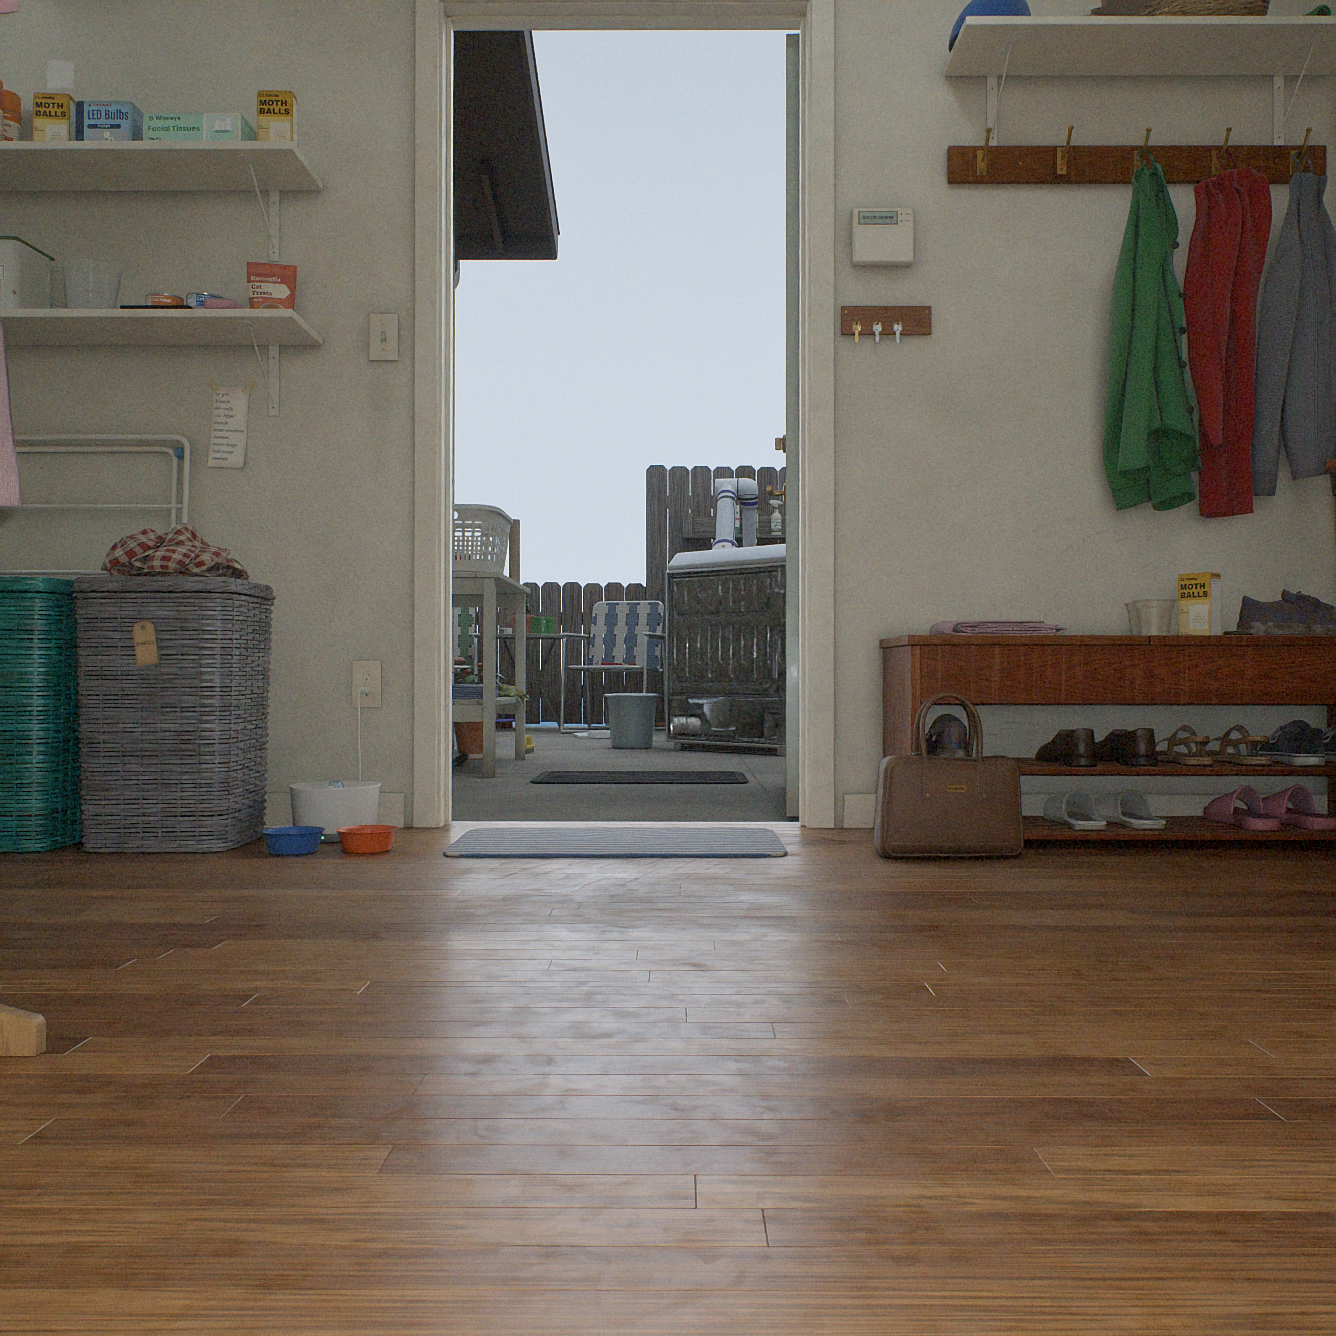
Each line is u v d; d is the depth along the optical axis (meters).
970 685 2.592
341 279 2.975
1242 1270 0.769
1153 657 2.590
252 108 2.979
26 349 2.977
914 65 2.972
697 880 2.208
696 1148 0.965
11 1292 0.740
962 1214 0.848
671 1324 0.705
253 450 2.973
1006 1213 0.850
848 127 2.971
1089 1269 0.770
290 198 2.977
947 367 2.966
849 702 2.961
